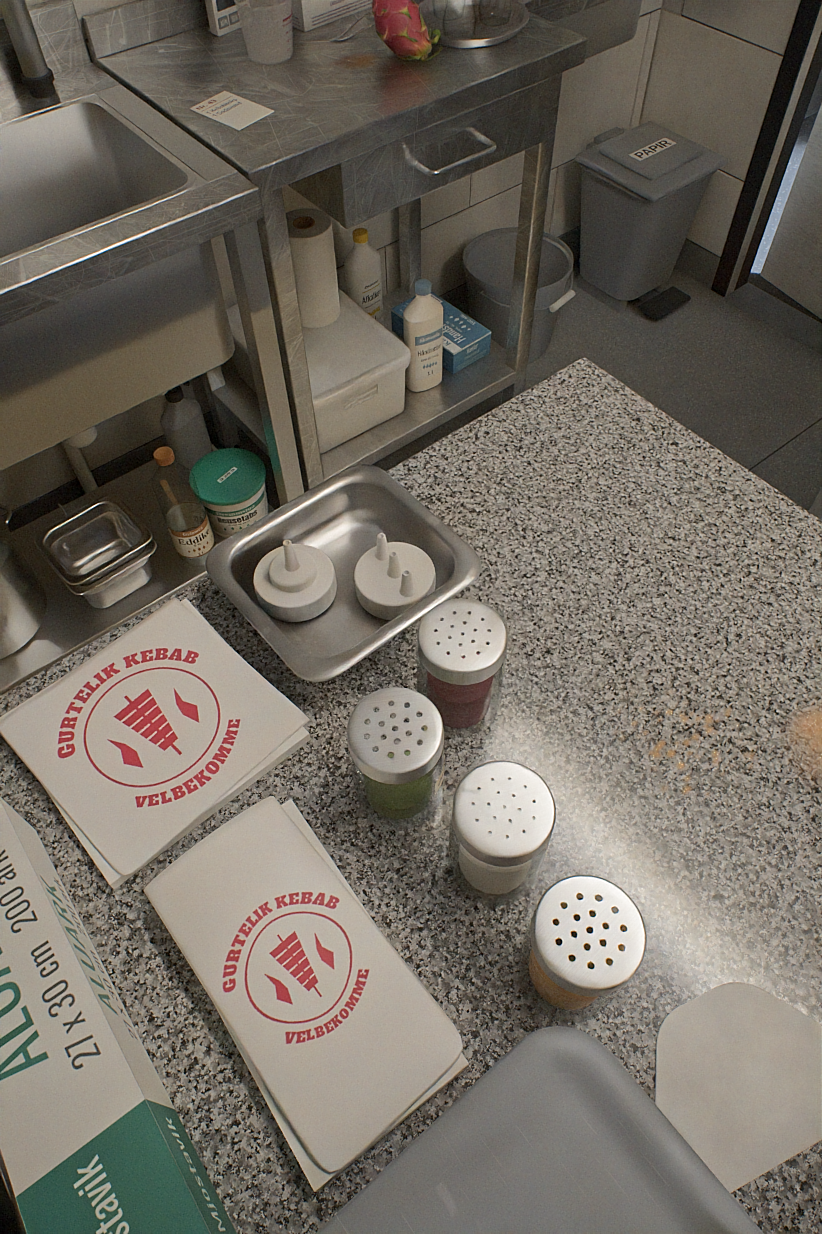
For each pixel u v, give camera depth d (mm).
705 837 569
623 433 795
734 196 2282
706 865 558
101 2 1371
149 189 1326
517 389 2016
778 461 2087
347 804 587
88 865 565
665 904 544
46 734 608
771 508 738
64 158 1353
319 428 1756
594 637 663
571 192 2402
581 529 728
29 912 487
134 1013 512
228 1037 503
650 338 2372
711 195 2335
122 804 577
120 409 1321
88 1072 439
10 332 1129
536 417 810
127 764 595
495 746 610
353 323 1833
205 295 1285
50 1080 437
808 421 2167
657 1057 492
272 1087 471
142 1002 515
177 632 660
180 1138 453
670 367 2298
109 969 527
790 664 646
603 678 642
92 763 595
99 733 610
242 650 662
